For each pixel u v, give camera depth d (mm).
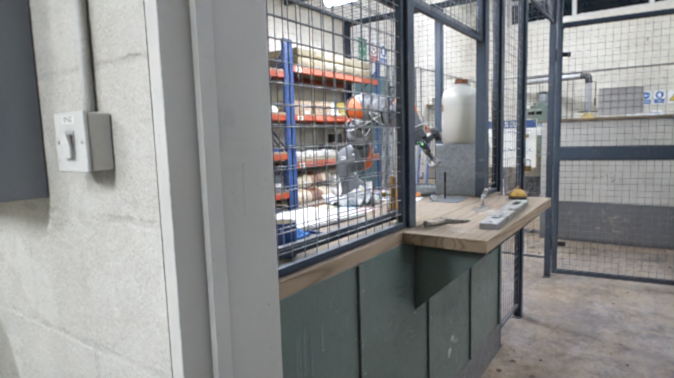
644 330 2799
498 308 2533
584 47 7713
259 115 722
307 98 4627
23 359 950
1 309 990
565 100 7968
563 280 3785
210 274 644
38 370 911
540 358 2491
